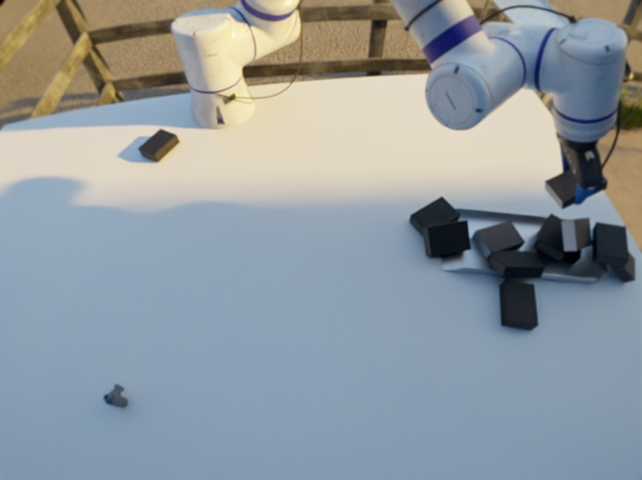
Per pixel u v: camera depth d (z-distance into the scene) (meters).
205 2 3.520
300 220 0.870
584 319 0.732
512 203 0.897
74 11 1.808
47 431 0.614
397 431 0.627
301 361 0.693
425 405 0.650
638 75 2.415
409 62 2.332
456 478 0.584
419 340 0.714
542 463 0.590
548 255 0.813
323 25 3.184
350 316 0.741
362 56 2.891
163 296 0.765
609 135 2.418
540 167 0.966
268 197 0.908
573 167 0.592
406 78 1.179
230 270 0.798
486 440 0.615
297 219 0.871
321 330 0.725
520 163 0.973
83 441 0.609
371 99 1.116
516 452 0.602
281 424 0.634
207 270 0.798
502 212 0.853
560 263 0.804
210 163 0.971
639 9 1.931
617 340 0.705
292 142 1.013
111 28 1.929
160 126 1.057
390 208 0.888
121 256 0.818
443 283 0.780
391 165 0.965
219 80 0.932
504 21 2.090
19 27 1.332
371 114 1.077
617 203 2.077
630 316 0.733
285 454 0.608
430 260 0.810
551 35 0.462
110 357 0.694
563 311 0.743
